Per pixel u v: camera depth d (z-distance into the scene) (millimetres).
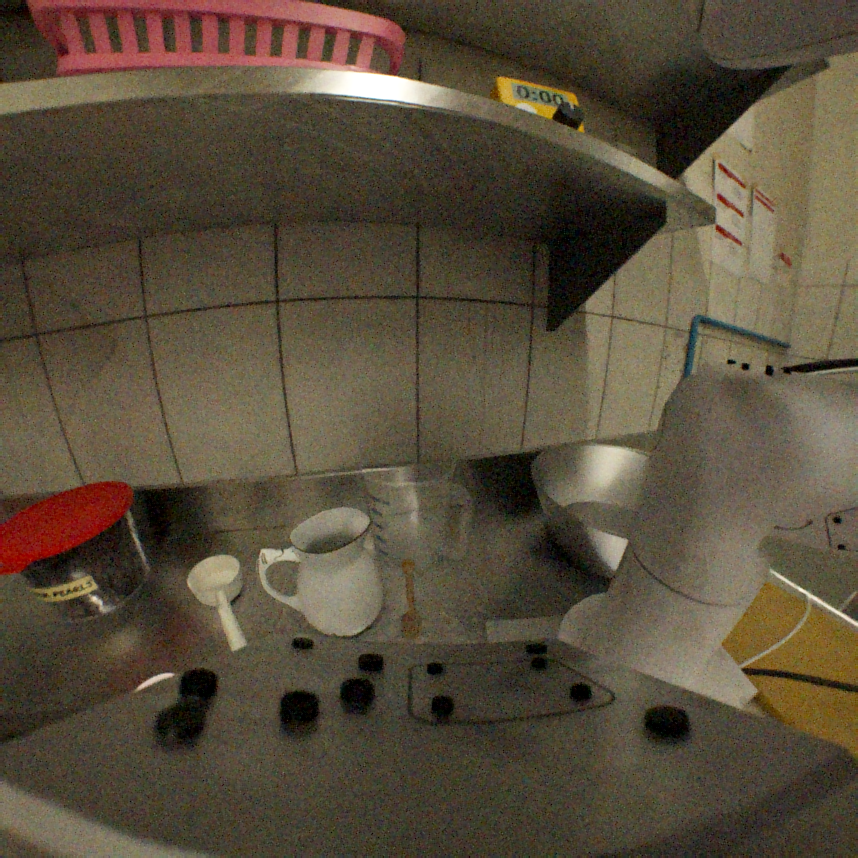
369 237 370
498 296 449
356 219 343
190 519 399
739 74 236
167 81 94
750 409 86
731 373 98
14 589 224
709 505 98
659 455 126
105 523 236
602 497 516
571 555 370
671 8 184
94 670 176
